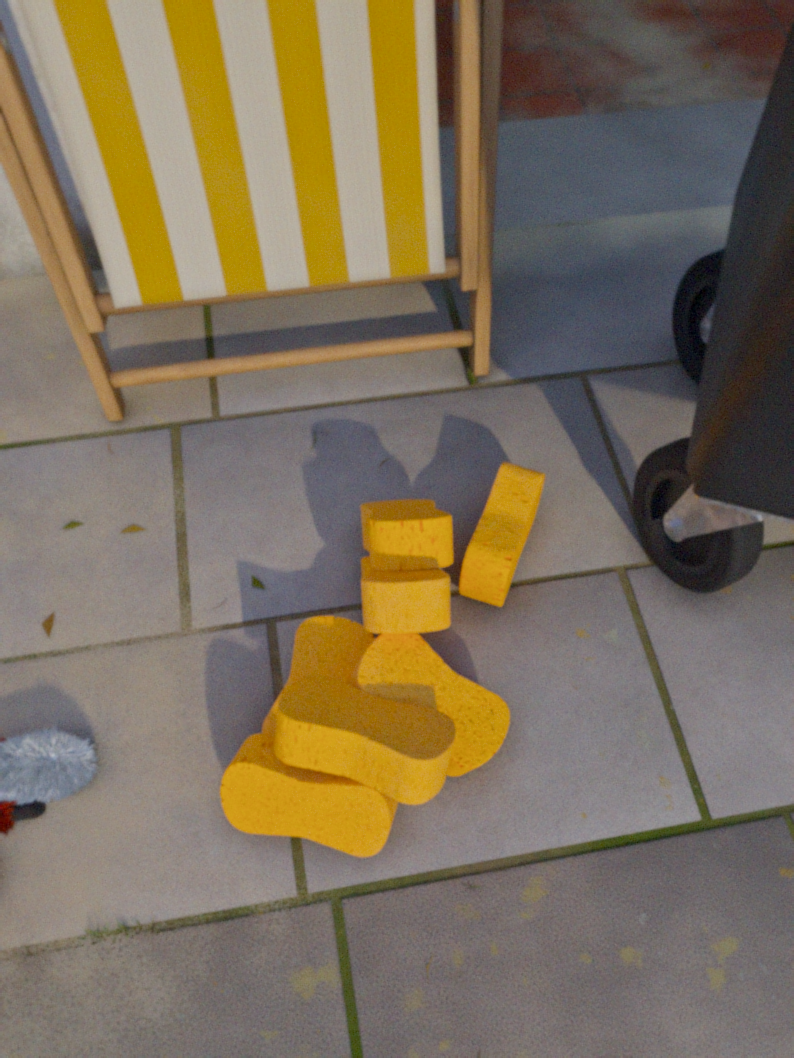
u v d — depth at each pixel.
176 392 1.072
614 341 1.135
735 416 0.611
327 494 1.002
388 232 0.914
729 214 1.268
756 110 1.397
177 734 0.855
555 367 1.109
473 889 0.791
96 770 0.829
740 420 0.610
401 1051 0.725
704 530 0.828
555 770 0.847
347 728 0.706
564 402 1.080
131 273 0.893
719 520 0.798
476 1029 0.734
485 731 0.801
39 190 0.805
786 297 0.510
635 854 0.810
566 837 0.816
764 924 0.782
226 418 1.060
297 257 0.913
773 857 0.811
